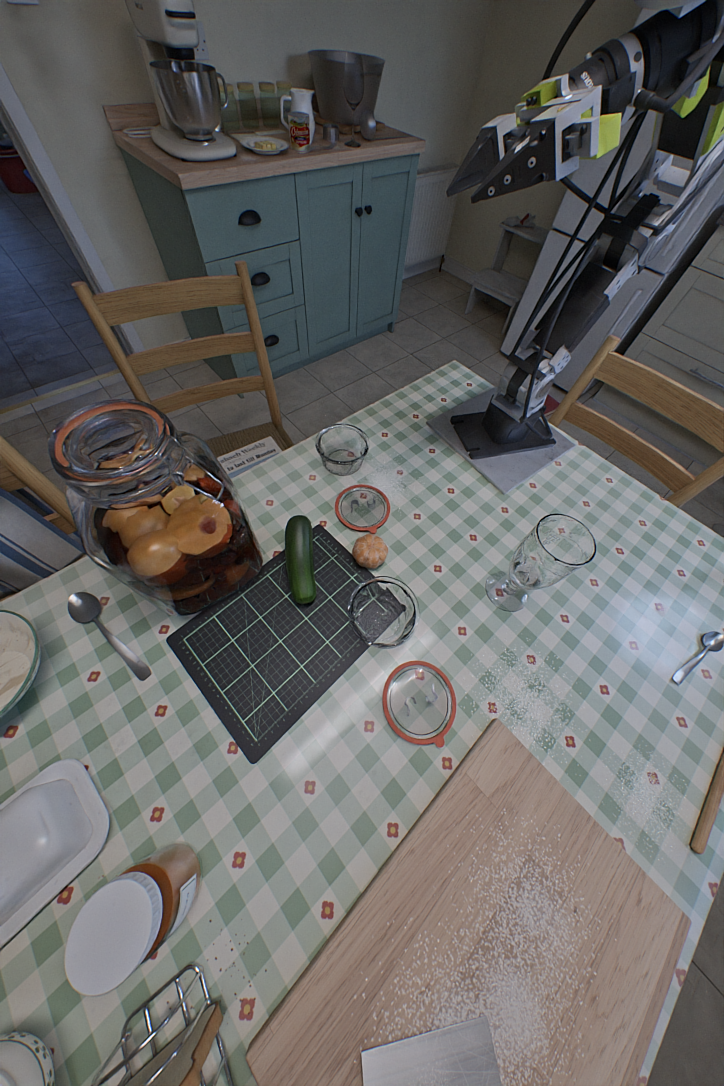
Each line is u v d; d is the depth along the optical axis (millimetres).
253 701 469
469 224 2601
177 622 520
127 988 336
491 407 726
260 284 1516
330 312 1898
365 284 1919
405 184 1691
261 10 1376
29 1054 285
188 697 469
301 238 1527
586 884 386
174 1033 324
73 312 2213
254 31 1400
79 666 479
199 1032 295
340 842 403
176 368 1999
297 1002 328
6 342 2009
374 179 1575
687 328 1608
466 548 625
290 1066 309
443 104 2091
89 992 261
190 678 482
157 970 343
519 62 1949
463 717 481
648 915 377
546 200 2185
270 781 428
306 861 393
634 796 448
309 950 358
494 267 2425
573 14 1720
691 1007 861
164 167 1161
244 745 443
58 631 501
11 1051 282
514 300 2247
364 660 511
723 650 560
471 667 517
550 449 762
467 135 2313
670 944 366
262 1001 338
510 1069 316
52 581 538
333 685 490
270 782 428
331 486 676
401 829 413
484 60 2054
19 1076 273
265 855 393
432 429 778
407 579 584
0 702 444
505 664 523
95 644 495
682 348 1653
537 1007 336
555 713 492
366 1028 323
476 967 348
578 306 561
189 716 458
